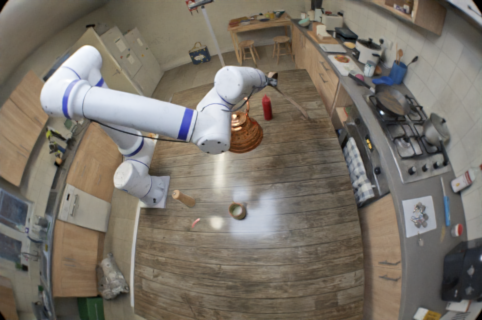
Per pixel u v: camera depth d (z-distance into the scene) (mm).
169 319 579
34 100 824
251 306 574
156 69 3153
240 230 766
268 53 2872
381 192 648
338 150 838
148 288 686
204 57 3123
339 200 716
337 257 595
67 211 1172
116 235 1721
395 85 777
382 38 782
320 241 653
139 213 936
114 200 2006
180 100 1398
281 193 808
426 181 471
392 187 538
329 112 1367
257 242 721
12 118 522
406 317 221
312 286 561
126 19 2156
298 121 991
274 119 1040
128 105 355
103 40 1586
